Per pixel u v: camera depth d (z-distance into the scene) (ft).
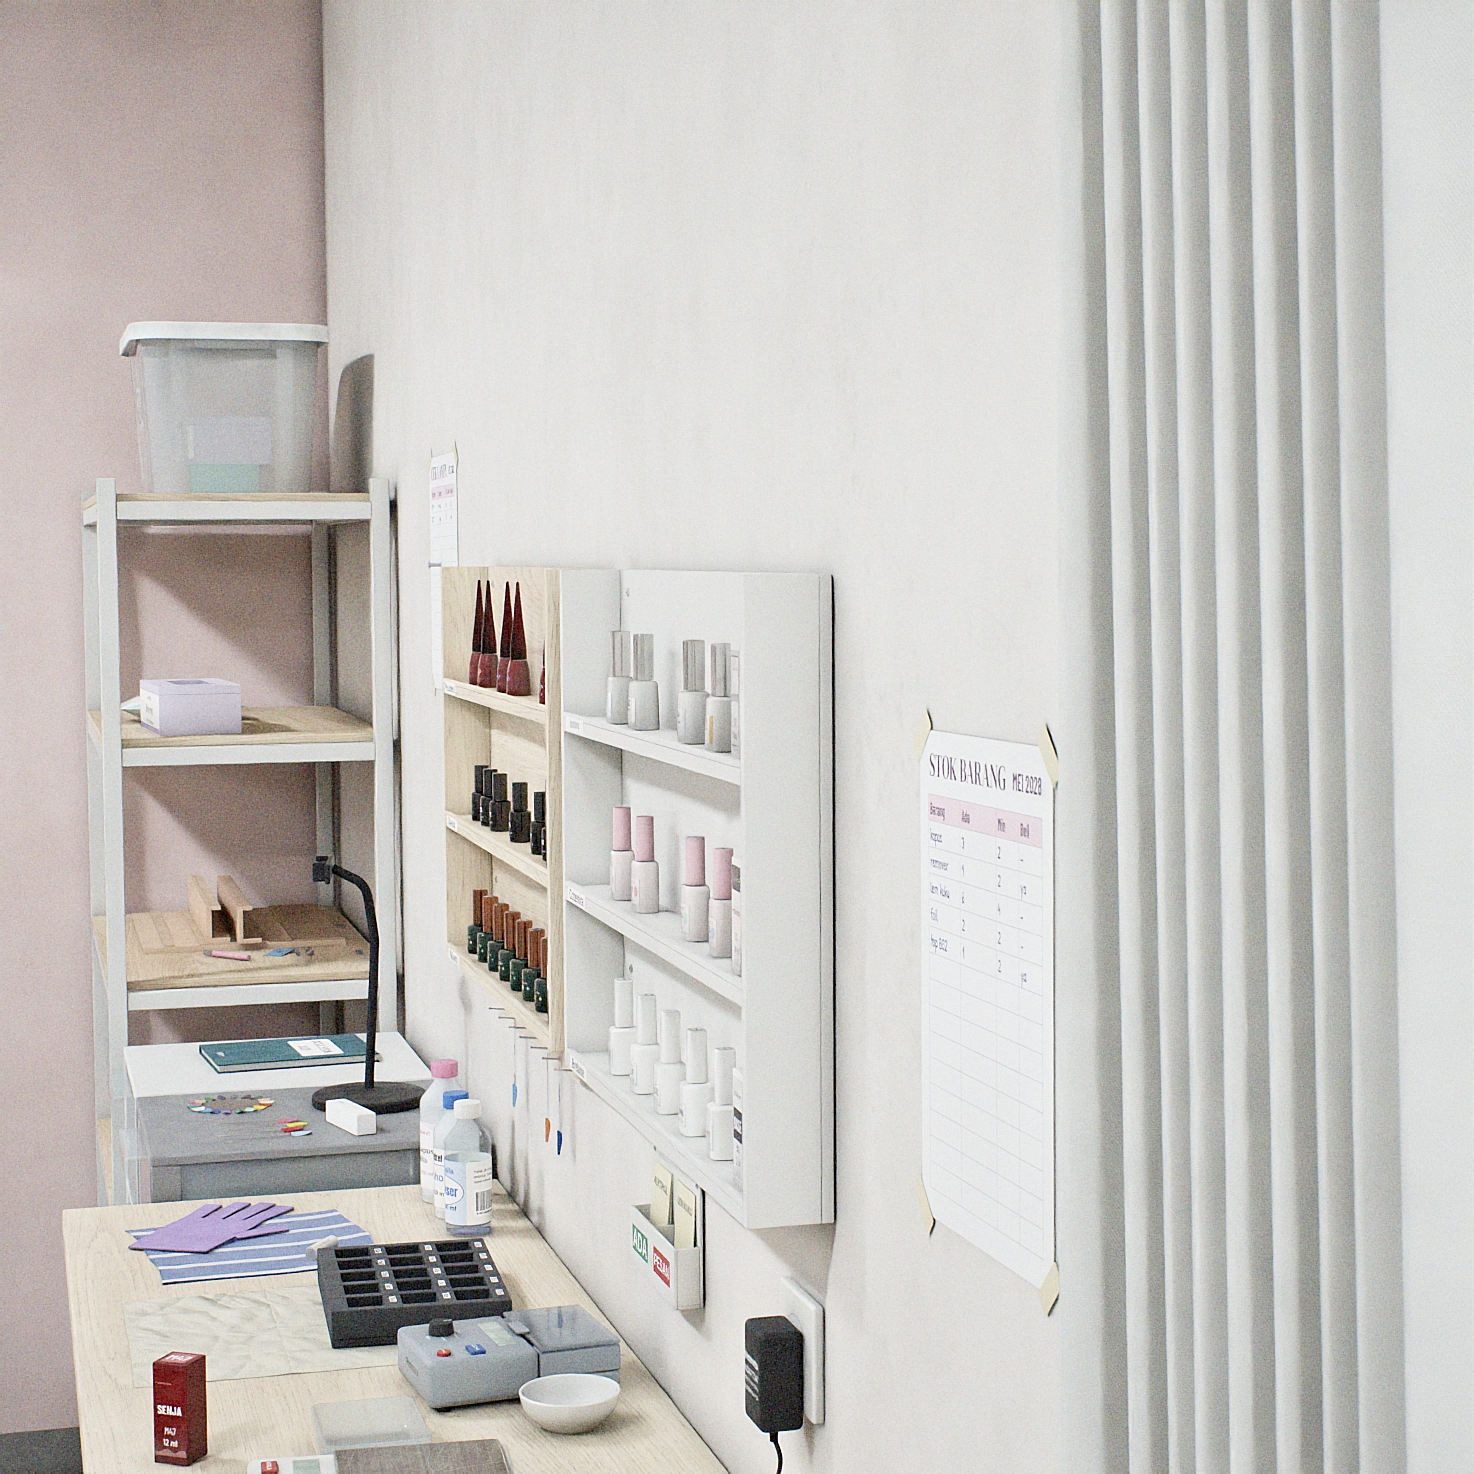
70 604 14.297
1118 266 3.490
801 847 5.792
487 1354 7.312
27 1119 14.416
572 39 8.241
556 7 8.461
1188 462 3.313
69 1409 14.581
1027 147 4.636
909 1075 5.372
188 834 14.549
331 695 14.711
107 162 14.196
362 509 12.084
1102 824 3.694
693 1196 7.040
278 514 11.982
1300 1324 3.183
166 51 14.241
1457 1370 2.781
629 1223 7.878
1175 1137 3.486
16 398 14.150
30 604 14.240
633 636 7.021
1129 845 3.557
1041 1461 4.725
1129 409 3.507
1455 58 2.718
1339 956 3.046
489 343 9.764
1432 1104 2.779
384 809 12.196
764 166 6.222
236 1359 7.752
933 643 5.169
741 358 6.455
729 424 6.577
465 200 10.186
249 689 14.586
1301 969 3.151
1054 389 4.545
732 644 5.987
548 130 8.631
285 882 14.710
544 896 8.828
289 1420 7.222
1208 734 3.339
